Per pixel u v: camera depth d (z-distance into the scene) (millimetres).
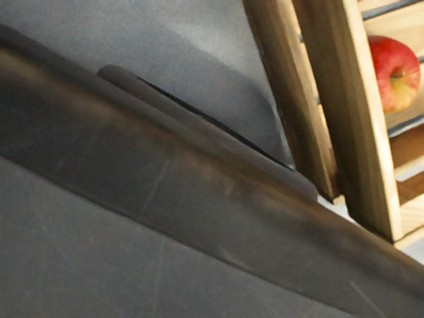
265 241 68
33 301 60
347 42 173
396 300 82
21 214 55
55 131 54
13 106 51
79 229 58
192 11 287
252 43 305
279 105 318
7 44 54
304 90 252
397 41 275
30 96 52
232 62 306
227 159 73
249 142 302
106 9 271
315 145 272
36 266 58
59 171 56
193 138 73
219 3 290
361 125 194
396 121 351
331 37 186
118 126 58
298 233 70
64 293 61
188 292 67
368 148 197
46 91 53
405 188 219
